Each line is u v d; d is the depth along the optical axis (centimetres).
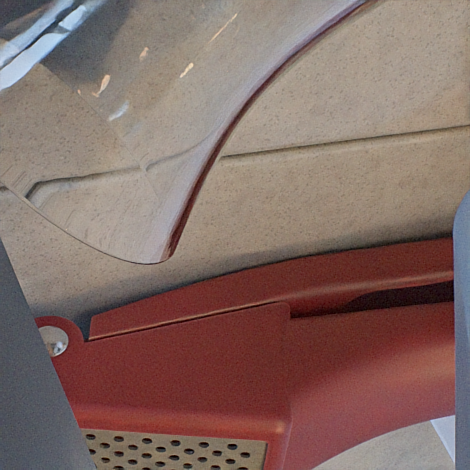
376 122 23.9
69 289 24.9
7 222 22.6
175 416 23.3
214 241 25.3
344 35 21.6
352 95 23.0
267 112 22.6
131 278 25.3
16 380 9.8
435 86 23.7
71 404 23.4
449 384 25.6
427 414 26.4
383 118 23.9
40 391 10.5
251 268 26.2
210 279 25.9
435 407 26.2
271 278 25.9
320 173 24.7
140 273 25.3
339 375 24.2
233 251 25.8
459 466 5.9
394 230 27.4
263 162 23.8
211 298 25.5
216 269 26.1
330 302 26.2
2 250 9.8
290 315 26.0
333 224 26.3
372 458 37.5
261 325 24.9
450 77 23.6
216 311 25.3
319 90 22.6
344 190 25.4
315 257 26.5
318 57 21.8
